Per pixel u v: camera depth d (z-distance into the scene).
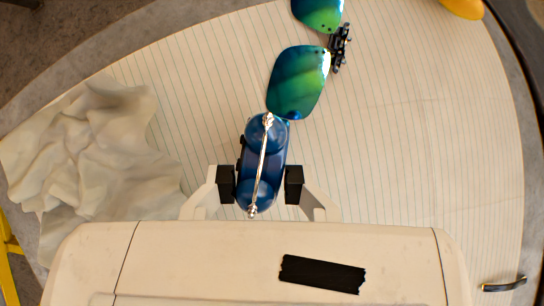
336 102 0.174
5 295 0.398
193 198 0.140
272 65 0.171
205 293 0.107
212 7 0.156
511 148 0.142
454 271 0.094
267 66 0.172
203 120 0.199
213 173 0.148
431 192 0.185
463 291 0.089
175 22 0.166
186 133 0.206
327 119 0.181
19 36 0.624
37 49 0.648
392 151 0.180
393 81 0.156
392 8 0.125
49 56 0.658
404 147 0.176
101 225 0.132
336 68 0.162
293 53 0.160
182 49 0.175
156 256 0.118
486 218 0.179
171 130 0.207
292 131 0.191
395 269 0.099
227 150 0.207
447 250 0.098
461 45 0.118
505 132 0.138
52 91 0.204
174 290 0.110
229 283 0.108
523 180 0.149
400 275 0.098
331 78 0.167
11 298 0.414
